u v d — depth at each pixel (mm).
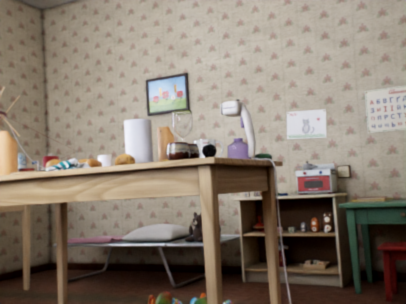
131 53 4610
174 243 3652
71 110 4918
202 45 4266
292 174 3846
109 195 1914
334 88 3727
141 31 4568
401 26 3535
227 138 4117
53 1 4940
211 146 1841
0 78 4624
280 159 3896
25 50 4907
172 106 4366
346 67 3693
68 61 4961
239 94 4084
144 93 4525
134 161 2222
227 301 2810
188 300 3160
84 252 4763
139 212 4493
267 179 2186
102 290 3666
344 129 3679
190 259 4230
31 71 4945
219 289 1689
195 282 3748
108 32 4744
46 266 4884
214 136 4174
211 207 1693
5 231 4531
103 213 4681
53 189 2046
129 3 4643
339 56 3721
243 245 3683
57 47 5035
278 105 3923
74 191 1995
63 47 4998
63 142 4948
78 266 4767
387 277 2927
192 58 4306
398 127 3509
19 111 4773
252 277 3658
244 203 3764
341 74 3708
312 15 3830
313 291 3244
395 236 3492
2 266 4480
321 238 3700
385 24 3584
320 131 3757
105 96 4731
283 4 3943
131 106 4586
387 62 3565
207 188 1702
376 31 3609
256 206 3947
